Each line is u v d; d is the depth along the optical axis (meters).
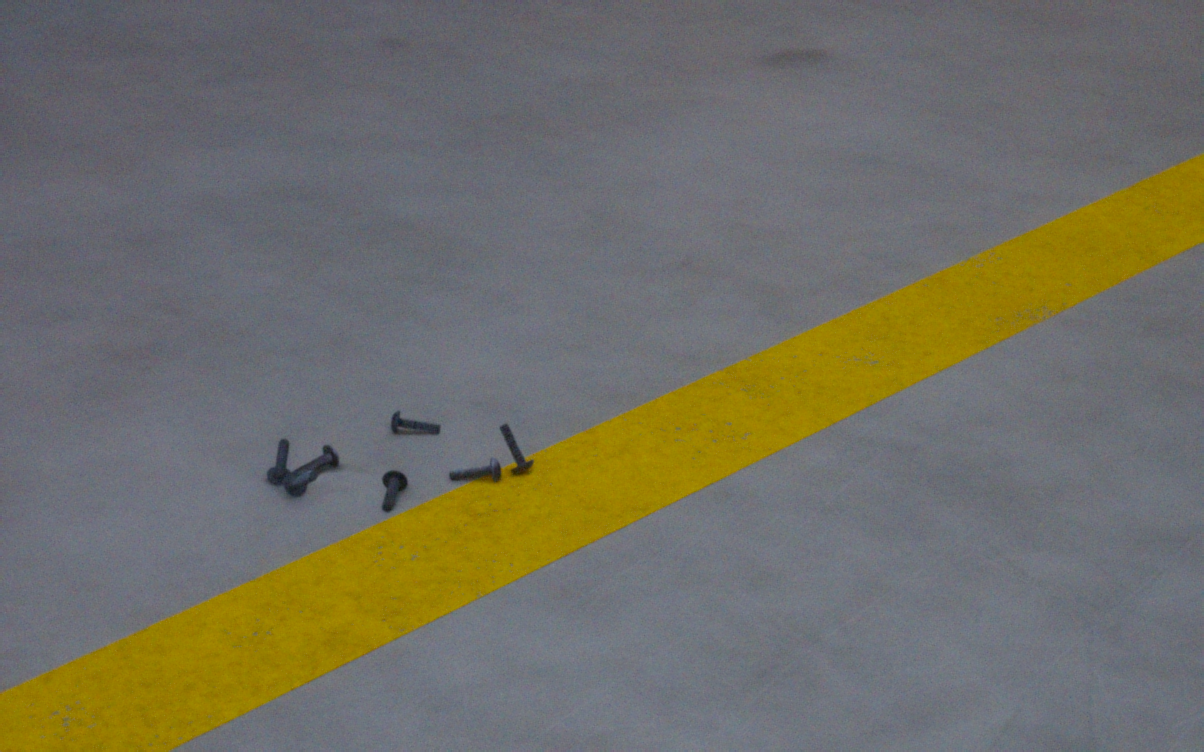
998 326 1.178
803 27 1.643
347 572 0.965
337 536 0.993
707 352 1.156
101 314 1.208
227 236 1.303
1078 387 1.114
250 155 1.421
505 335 1.177
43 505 1.021
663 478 1.036
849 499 1.017
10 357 1.161
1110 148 1.412
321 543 0.988
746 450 1.059
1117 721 0.860
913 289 1.222
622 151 1.419
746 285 1.231
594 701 0.876
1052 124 1.453
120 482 1.040
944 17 1.661
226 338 1.178
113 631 0.926
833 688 0.882
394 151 1.424
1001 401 1.102
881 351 1.153
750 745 0.849
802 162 1.397
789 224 1.308
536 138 1.442
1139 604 0.934
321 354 1.160
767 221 1.312
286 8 1.703
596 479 1.036
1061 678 0.886
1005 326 1.178
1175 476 1.032
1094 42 1.603
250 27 1.661
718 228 1.304
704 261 1.261
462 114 1.485
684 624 0.925
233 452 1.065
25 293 1.234
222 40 1.634
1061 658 0.899
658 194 1.353
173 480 1.041
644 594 0.946
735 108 1.488
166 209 1.341
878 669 0.894
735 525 0.997
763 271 1.247
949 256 1.263
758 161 1.400
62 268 1.264
